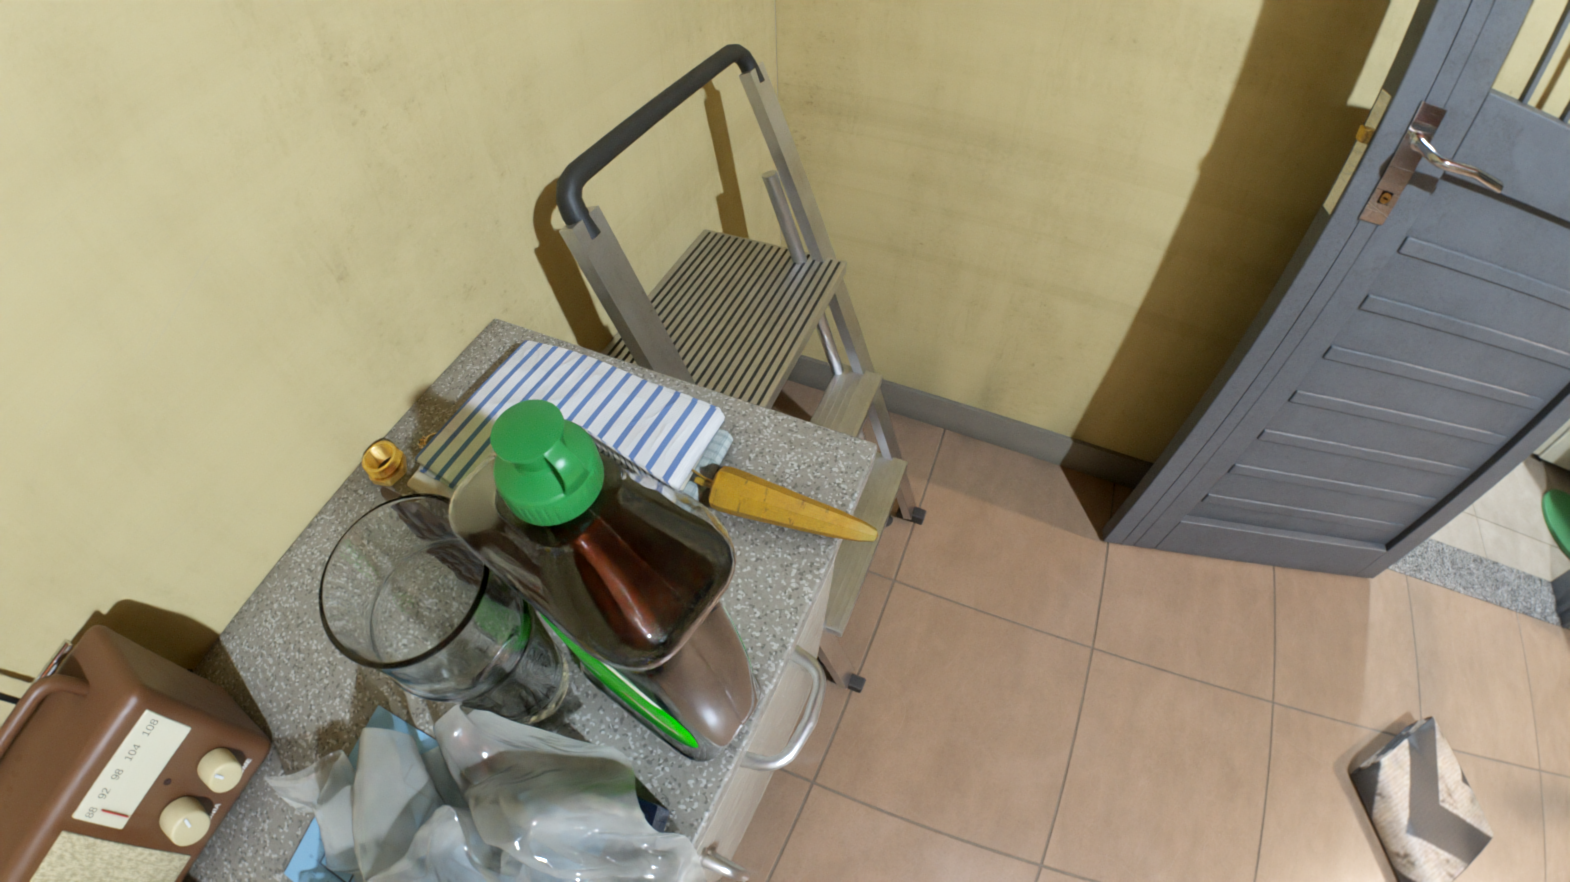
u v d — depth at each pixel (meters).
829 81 1.031
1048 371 1.257
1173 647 1.089
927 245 1.186
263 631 0.395
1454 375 0.678
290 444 0.432
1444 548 1.085
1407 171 0.513
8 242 0.215
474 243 0.560
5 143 0.199
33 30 0.191
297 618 0.403
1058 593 1.209
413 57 0.427
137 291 0.294
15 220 0.215
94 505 0.291
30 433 0.246
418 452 0.503
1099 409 1.257
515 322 0.650
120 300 0.285
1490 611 0.943
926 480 1.429
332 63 0.368
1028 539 1.301
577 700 0.363
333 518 0.462
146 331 0.305
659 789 0.325
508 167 0.567
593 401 0.476
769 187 0.834
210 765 0.273
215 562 0.385
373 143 0.424
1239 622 1.095
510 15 0.499
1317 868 0.730
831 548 0.423
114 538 0.307
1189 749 0.947
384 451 0.493
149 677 0.259
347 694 0.365
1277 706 0.959
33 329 0.238
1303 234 0.786
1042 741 1.013
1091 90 0.829
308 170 0.382
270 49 0.323
